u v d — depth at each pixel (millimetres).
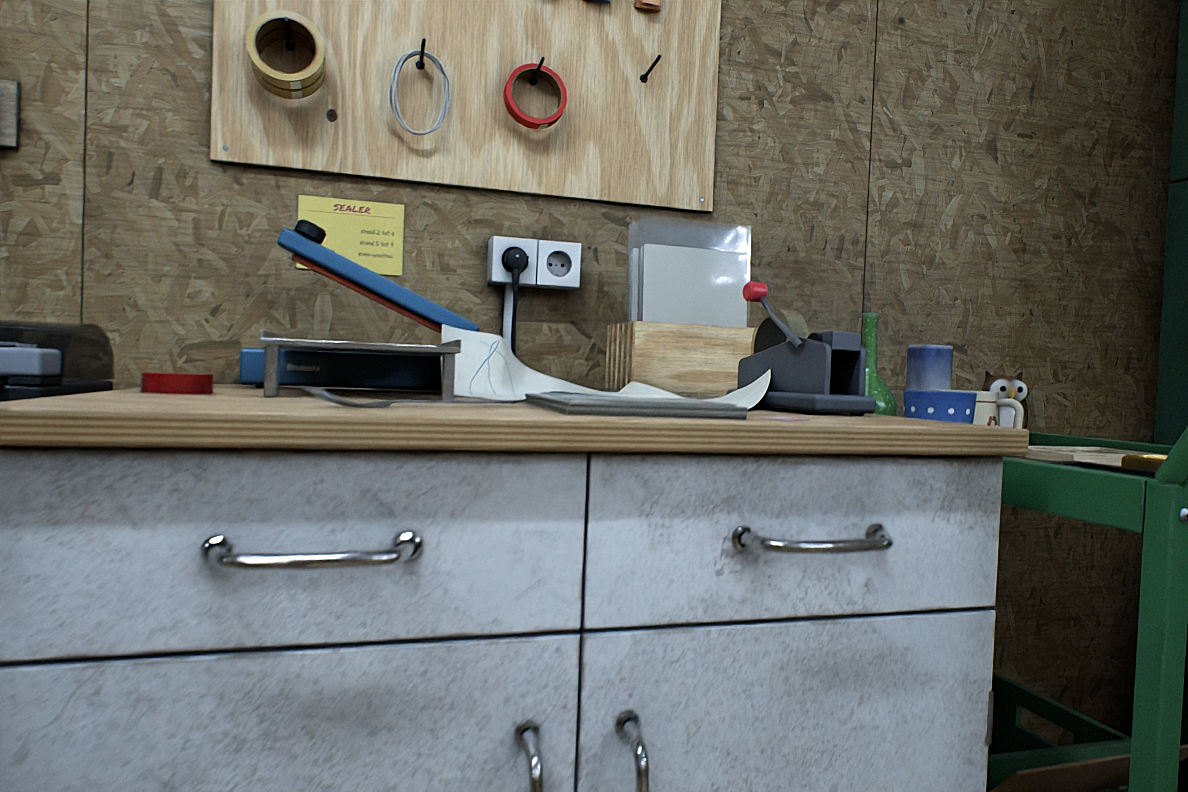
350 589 573
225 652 557
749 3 1338
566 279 1219
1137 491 663
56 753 524
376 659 580
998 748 1341
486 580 601
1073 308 1558
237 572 551
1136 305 1603
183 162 1105
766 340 978
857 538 692
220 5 1100
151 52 1089
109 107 1077
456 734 599
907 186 1439
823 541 634
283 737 564
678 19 1290
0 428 491
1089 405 1578
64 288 1070
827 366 841
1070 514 724
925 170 1449
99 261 1081
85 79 1068
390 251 1186
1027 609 1554
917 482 707
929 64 1443
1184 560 639
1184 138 1493
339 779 576
